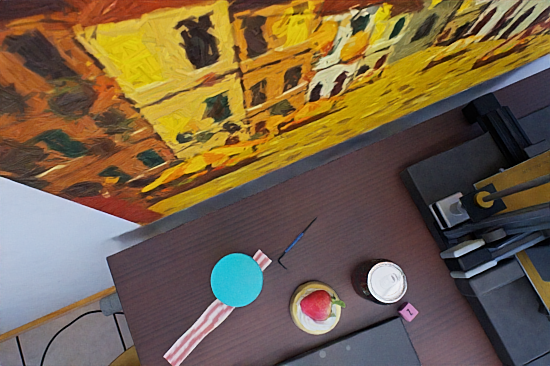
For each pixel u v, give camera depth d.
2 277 0.624
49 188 0.341
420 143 0.701
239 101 0.338
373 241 0.657
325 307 0.568
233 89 0.313
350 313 0.629
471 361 0.609
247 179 0.608
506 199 0.570
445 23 0.367
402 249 0.654
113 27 0.198
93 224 0.564
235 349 0.617
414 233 0.660
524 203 0.569
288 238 0.660
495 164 0.638
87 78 0.226
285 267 0.644
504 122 0.633
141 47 0.220
